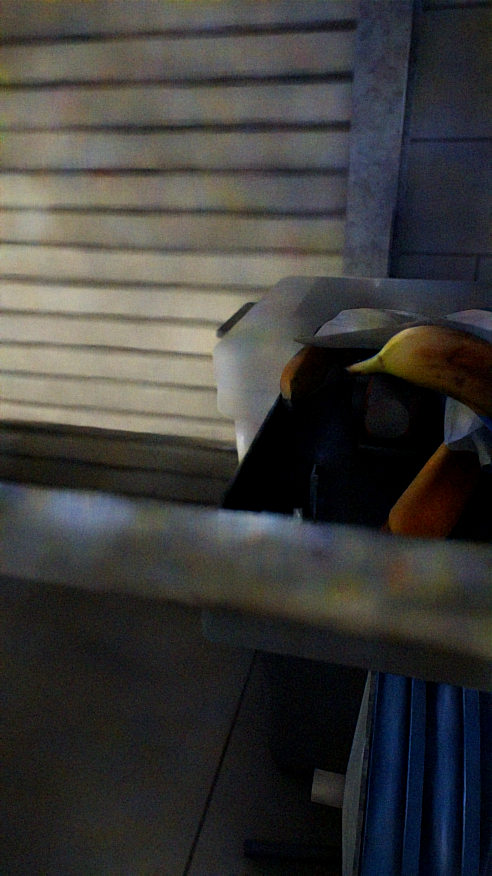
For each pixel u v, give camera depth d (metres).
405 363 0.333
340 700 1.009
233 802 1.092
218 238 1.287
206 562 0.166
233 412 0.807
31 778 1.138
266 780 1.128
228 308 1.343
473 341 0.331
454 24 1.107
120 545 0.172
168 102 1.206
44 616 1.519
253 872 0.989
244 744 1.194
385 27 1.046
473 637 0.152
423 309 0.849
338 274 1.257
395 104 1.086
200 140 1.220
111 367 1.473
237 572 0.164
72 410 1.557
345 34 1.091
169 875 0.987
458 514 0.362
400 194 1.232
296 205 1.224
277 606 0.164
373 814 0.445
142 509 0.179
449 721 0.473
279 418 0.453
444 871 0.425
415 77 1.149
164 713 1.260
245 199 1.243
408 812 0.440
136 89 1.214
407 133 1.188
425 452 0.496
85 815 1.075
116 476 1.599
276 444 0.451
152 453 1.543
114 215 1.327
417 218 1.246
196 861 1.005
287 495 0.439
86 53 1.208
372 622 0.158
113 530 0.174
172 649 1.416
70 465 1.626
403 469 0.471
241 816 1.069
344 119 1.147
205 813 1.075
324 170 1.201
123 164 1.277
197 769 1.148
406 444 0.482
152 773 1.143
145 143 1.248
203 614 0.312
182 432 1.497
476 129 1.161
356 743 0.572
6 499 0.185
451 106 1.156
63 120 1.270
